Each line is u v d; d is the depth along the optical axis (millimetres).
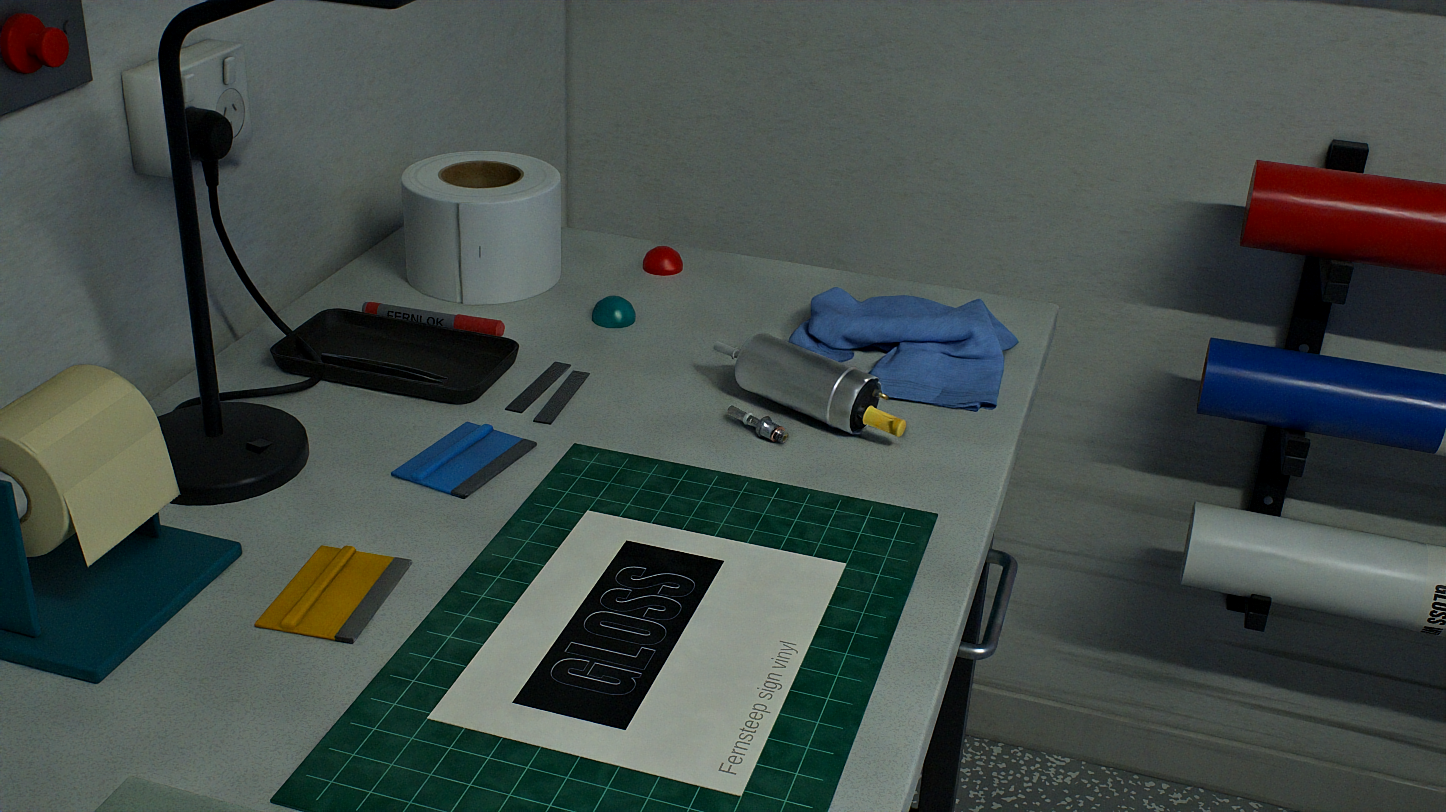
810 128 2030
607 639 1020
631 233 2177
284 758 911
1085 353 2048
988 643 1181
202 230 1366
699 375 1385
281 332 1428
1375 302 1905
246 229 1431
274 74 1431
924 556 1135
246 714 945
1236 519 1902
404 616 1042
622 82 2083
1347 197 1711
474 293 1495
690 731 942
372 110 1616
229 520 1139
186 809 870
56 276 1194
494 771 904
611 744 929
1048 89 1915
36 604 1016
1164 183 1921
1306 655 2138
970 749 2327
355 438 1256
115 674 974
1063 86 1908
